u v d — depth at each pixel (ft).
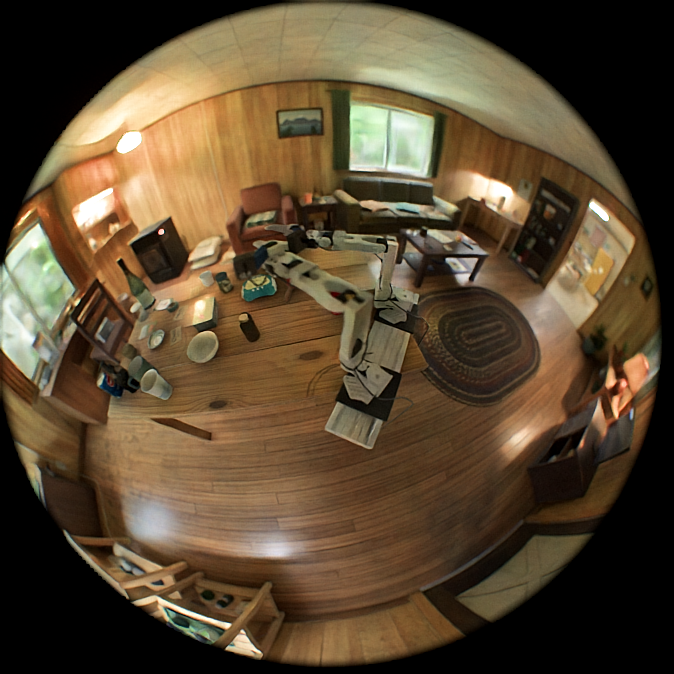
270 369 1.812
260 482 2.943
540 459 2.225
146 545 1.262
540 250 6.244
